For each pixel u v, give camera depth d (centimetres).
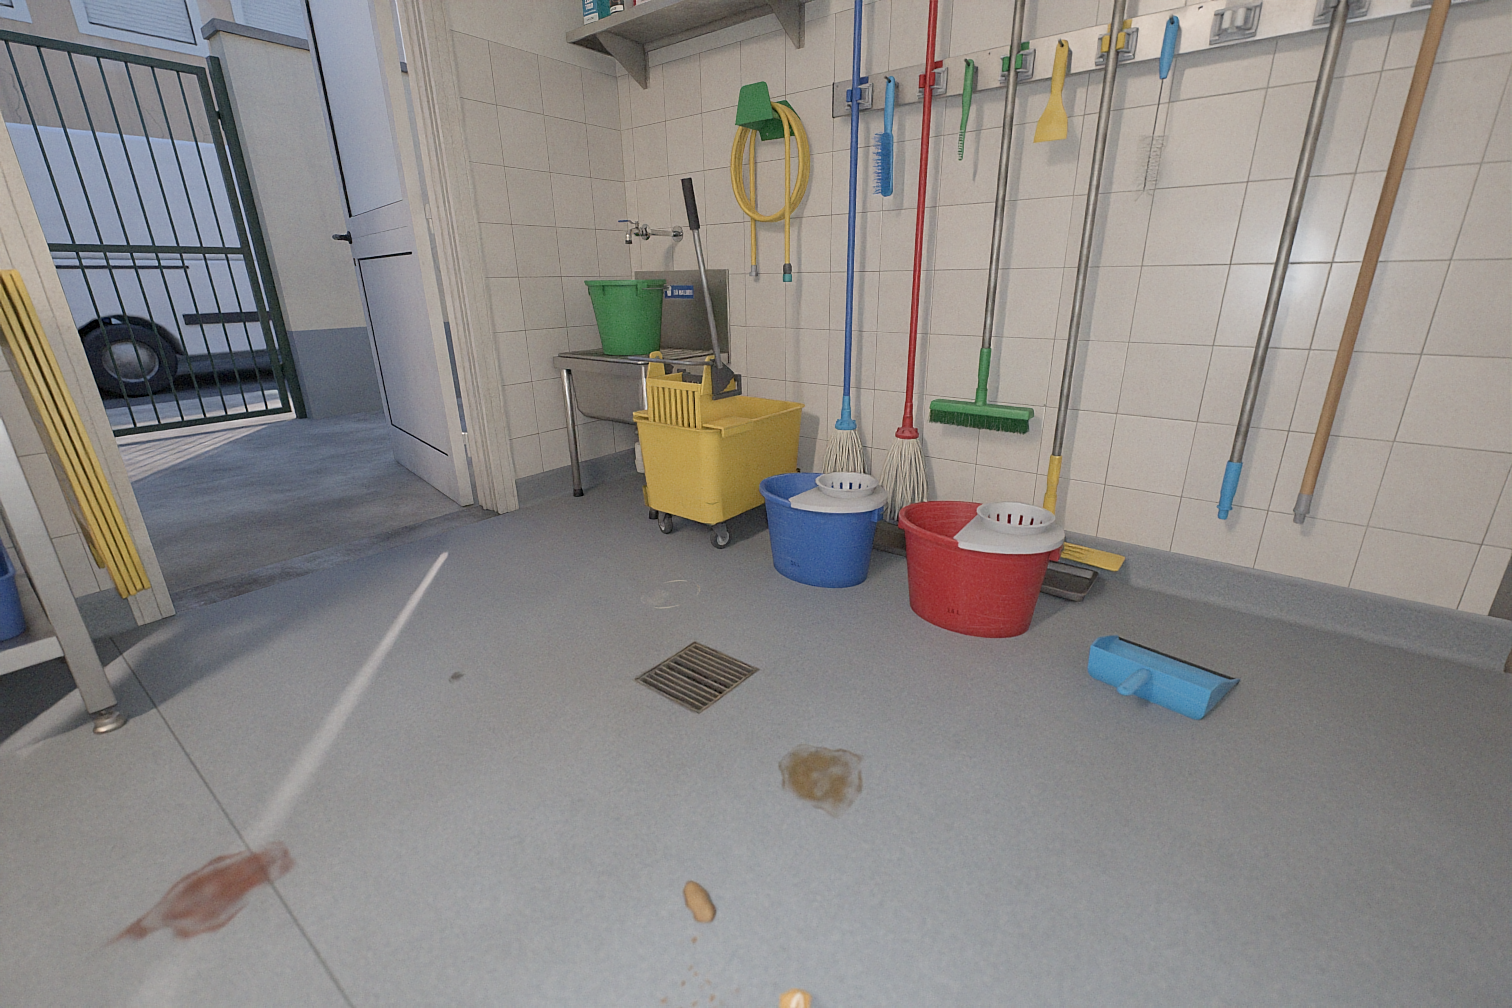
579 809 105.7
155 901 91.0
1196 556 168.8
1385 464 141.7
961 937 84.4
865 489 169.8
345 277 411.9
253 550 210.8
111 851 99.1
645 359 187.4
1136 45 144.2
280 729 125.8
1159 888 90.8
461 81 201.7
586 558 201.2
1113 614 163.7
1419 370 134.7
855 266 205.8
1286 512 154.7
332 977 80.6
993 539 144.7
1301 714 125.9
